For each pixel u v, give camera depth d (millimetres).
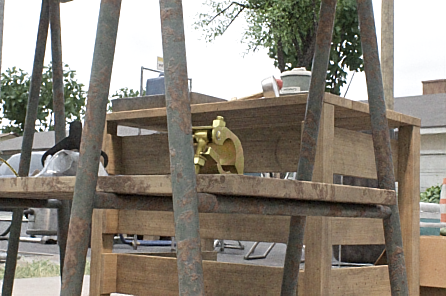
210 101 1715
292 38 15444
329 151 1409
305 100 1427
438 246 1778
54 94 1599
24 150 1656
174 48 760
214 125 1143
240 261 4368
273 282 1487
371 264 4340
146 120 1760
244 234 1545
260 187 790
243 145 1567
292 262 1169
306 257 1396
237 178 760
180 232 728
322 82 1169
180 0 776
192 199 735
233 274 1555
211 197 766
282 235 1483
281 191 819
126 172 1794
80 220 834
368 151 1602
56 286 2418
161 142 1725
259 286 1509
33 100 1655
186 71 764
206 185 780
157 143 1733
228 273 1564
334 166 1493
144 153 1759
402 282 1049
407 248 1672
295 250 1169
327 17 1166
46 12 1655
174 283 1661
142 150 1764
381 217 1052
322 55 1166
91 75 837
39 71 1657
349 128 1785
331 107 1420
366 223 1585
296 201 887
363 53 1118
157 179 828
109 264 1773
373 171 1616
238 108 1533
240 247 5972
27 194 1136
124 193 895
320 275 1373
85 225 837
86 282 2589
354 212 987
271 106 1479
